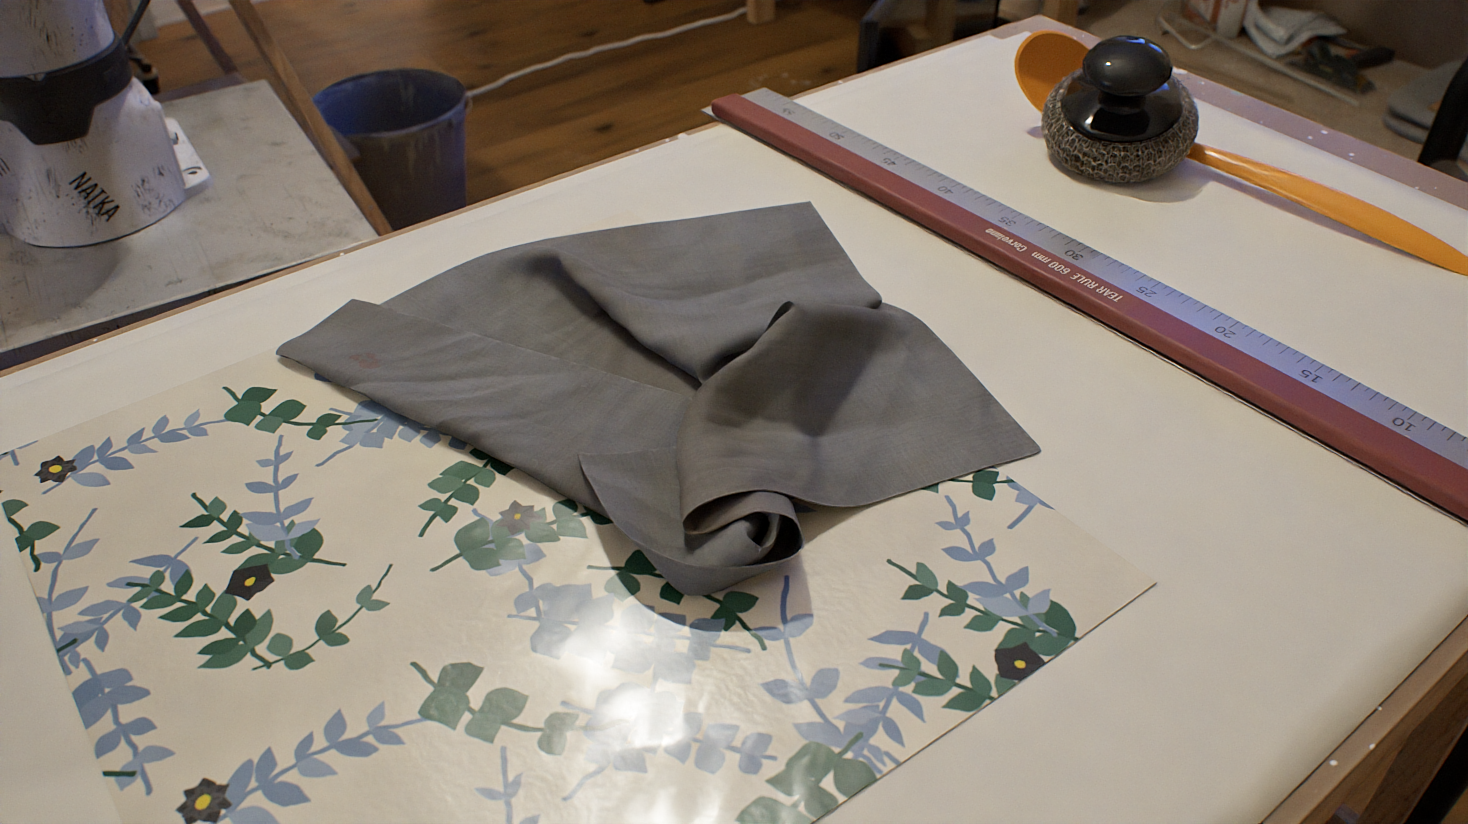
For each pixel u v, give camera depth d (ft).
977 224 2.220
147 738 1.367
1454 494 1.637
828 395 1.849
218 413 1.843
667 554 1.584
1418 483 1.671
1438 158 3.695
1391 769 3.116
